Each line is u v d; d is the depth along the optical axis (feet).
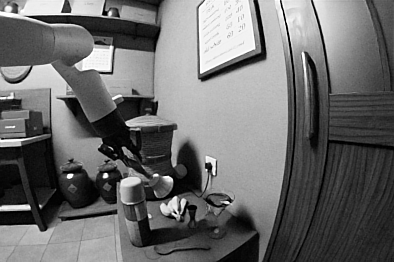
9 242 1.425
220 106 2.116
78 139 4.296
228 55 1.785
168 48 4.055
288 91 1.185
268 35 1.278
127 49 4.975
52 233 2.342
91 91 0.783
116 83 4.261
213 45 2.047
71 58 0.667
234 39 1.651
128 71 5.106
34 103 3.268
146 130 2.088
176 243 1.358
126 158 1.191
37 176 3.413
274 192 1.346
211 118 2.333
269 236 1.340
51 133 3.735
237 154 1.852
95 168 4.658
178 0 3.317
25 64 0.352
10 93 2.536
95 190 4.646
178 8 3.327
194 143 2.878
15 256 1.222
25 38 0.280
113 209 3.788
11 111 2.221
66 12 3.099
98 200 4.141
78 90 0.742
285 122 1.243
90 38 0.698
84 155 4.430
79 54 0.648
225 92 1.997
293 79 1.127
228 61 1.774
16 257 1.217
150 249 1.238
